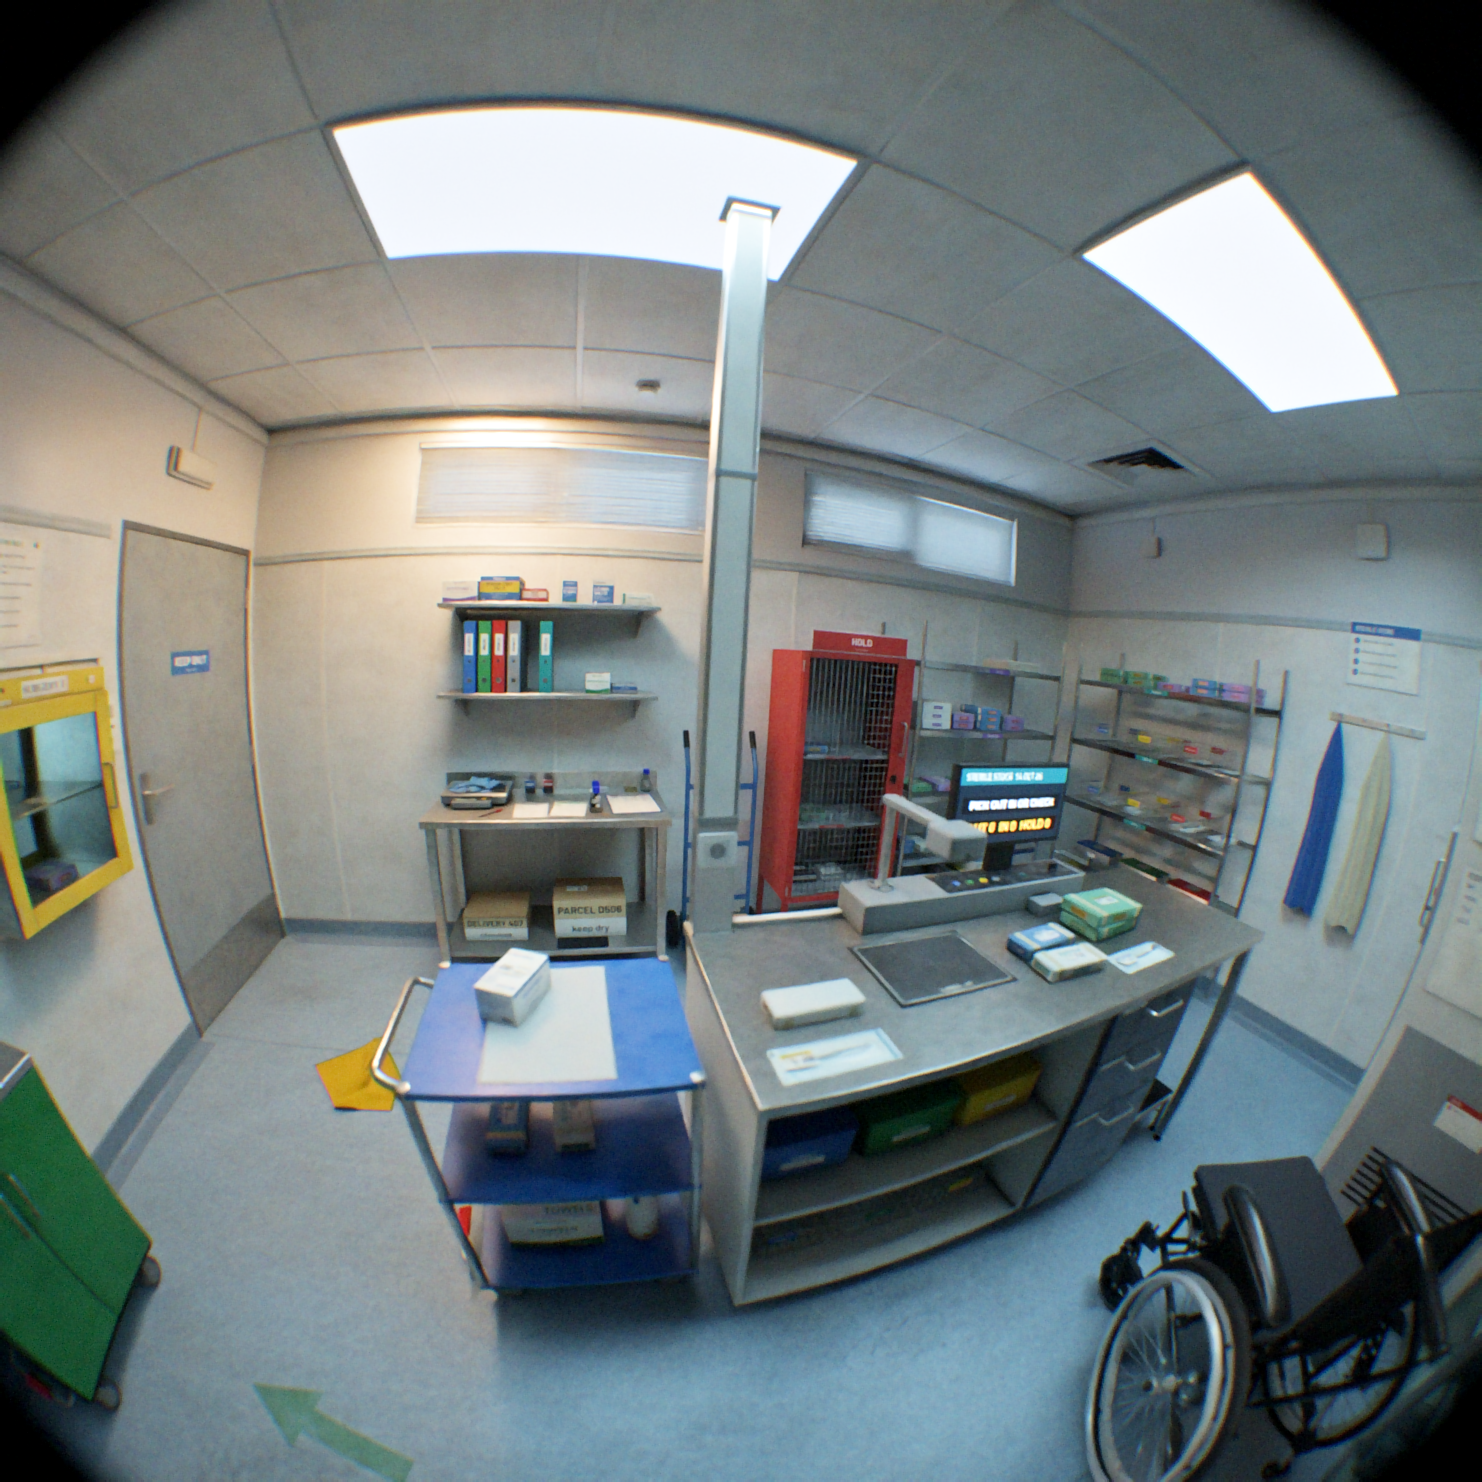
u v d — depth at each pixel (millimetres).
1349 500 1365
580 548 2513
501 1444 544
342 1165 1229
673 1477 534
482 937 2372
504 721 2602
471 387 1941
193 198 414
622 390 2105
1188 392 1342
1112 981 1079
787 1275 1038
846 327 1521
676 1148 1039
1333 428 1069
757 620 2828
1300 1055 1606
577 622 2596
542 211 915
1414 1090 570
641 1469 547
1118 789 3020
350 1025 1905
